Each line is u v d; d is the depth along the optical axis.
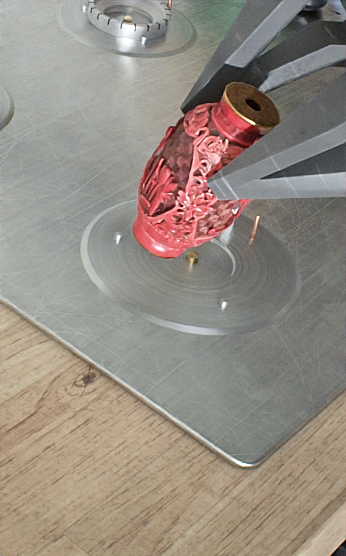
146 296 0.796
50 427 0.698
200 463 0.694
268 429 0.717
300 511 0.677
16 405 0.708
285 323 0.801
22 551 0.624
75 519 0.646
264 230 0.880
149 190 0.465
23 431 0.692
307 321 0.806
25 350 0.748
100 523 0.647
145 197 0.468
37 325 0.763
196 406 0.723
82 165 0.916
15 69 1.019
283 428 0.720
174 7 1.167
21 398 0.713
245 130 0.443
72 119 0.968
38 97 0.987
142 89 1.026
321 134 0.410
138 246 0.839
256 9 0.462
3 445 0.681
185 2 1.180
